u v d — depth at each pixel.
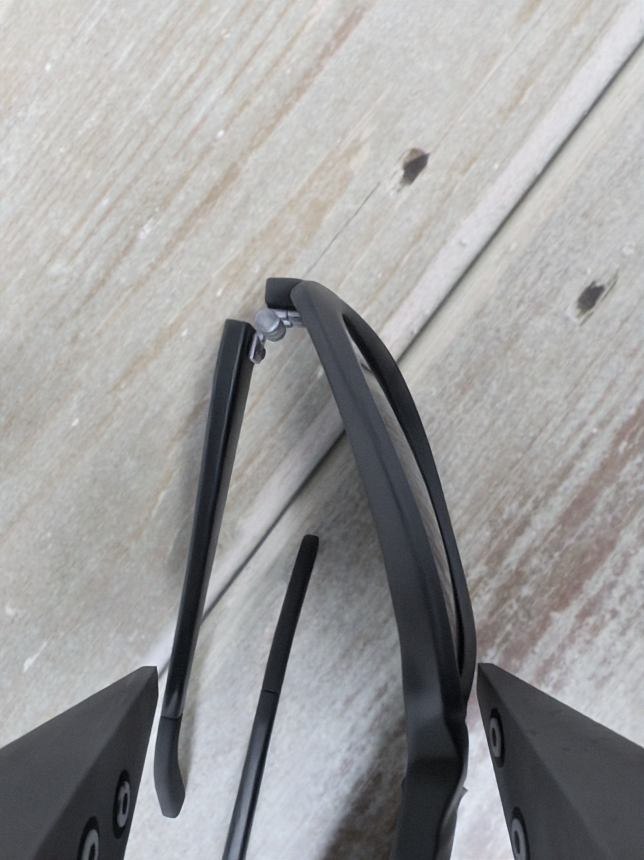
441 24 0.152
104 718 0.103
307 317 0.115
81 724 0.101
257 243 0.152
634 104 0.149
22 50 0.157
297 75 0.153
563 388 0.147
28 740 0.096
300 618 0.148
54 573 0.151
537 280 0.148
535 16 0.151
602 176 0.148
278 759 0.147
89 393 0.153
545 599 0.145
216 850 0.147
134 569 0.150
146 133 0.155
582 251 0.148
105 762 0.095
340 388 0.110
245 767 0.125
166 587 0.150
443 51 0.152
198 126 0.154
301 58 0.153
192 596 0.127
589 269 0.148
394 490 0.104
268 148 0.153
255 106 0.154
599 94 0.149
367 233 0.151
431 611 0.102
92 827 0.089
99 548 0.151
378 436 0.107
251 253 0.152
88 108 0.156
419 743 0.108
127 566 0.151
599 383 0.146
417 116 0.151
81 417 0.153
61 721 0.102
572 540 0.145
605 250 0.148
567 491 0.146
